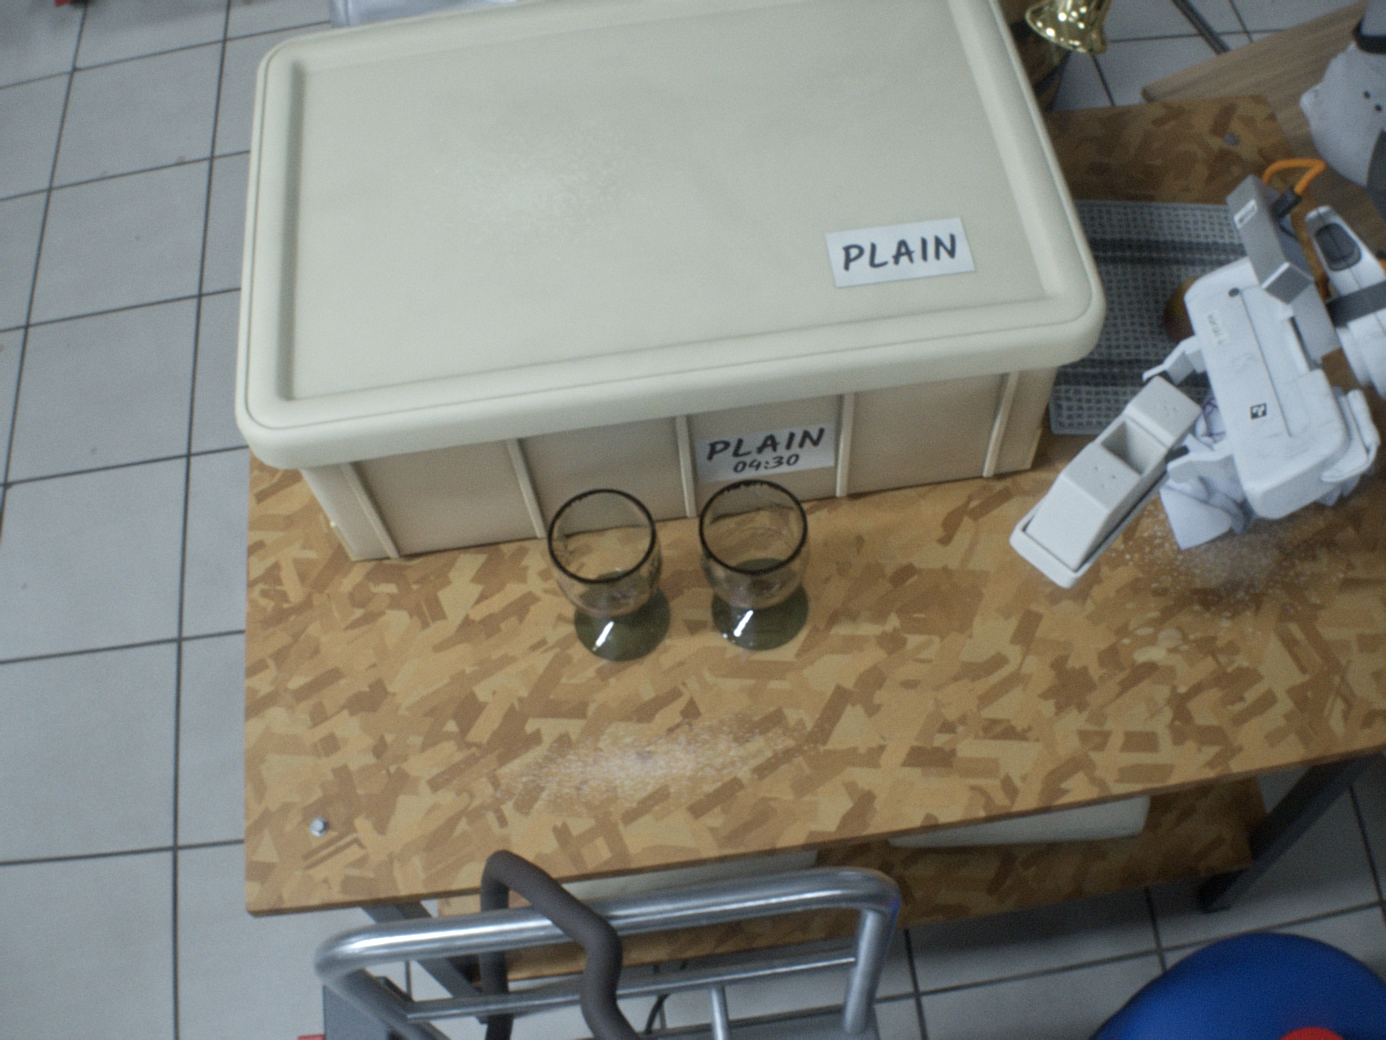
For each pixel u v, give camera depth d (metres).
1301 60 1.591
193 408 2.181
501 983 1.085
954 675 1.131
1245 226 0.869
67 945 1.786
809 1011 1.709
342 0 1.526
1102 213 1.339
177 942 1.786
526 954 1.543
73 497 2.116
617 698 1.138
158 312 2.274
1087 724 1.105
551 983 1.741
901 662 1.139
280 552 1.217
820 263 1.055
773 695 1.132
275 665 1.167
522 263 1.070
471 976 1.534
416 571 1.201
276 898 1.074
